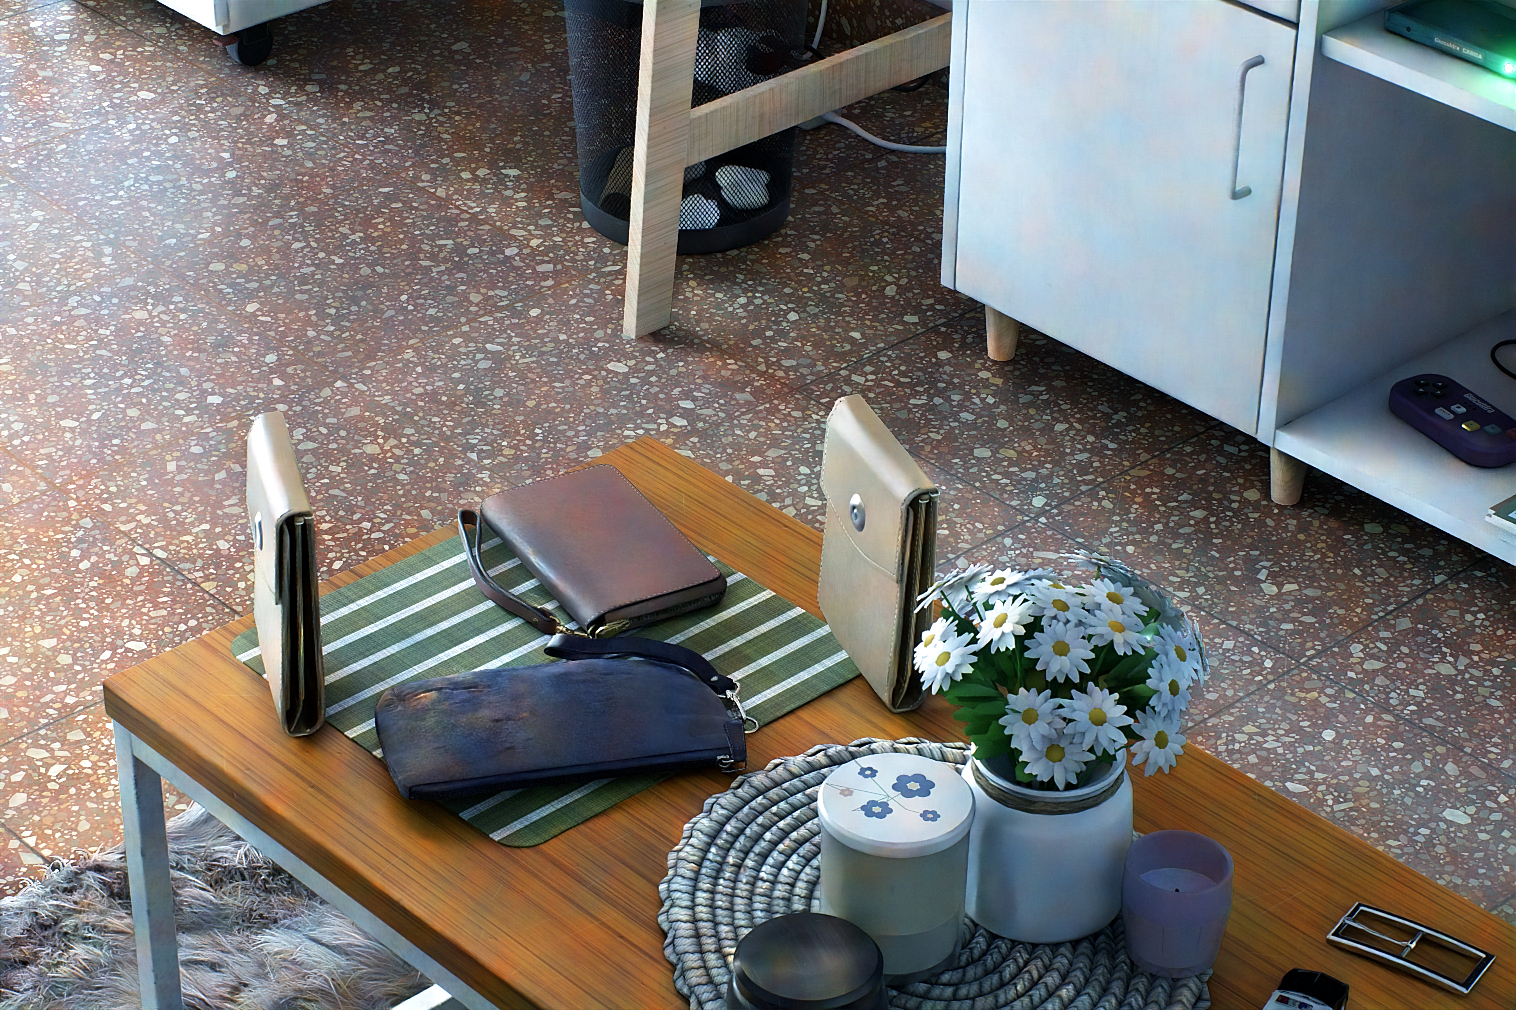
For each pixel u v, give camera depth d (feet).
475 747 6.600
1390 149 9.713
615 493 7.444
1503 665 9.388
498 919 6.309
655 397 10.581
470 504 10.037
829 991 5.836
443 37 12.853
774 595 7.233
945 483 10.167
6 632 9.442
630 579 7.154
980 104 10.313
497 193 11.755
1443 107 9.815
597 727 6.683
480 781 6.537
